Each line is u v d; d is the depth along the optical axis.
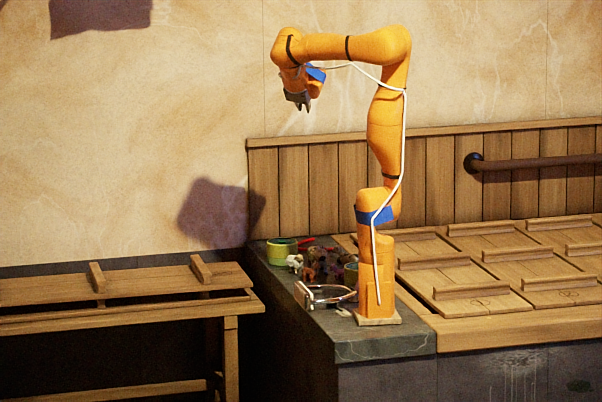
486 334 4.296
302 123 5.111
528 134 5.294
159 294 4.793
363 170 5.182
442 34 5.160
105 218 5.023
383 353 4.237
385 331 4.271
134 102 4.966
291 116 5.097
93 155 4.971
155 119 4.994
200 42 4.976
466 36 5.181
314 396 4.482
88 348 5.100
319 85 4.457
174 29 4.948
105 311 4.776
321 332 4.313
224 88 5.025
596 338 4.383
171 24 4.942
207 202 5.092
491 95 5.245
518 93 5.266
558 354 4.374
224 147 5.066
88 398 4.932
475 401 4.344
